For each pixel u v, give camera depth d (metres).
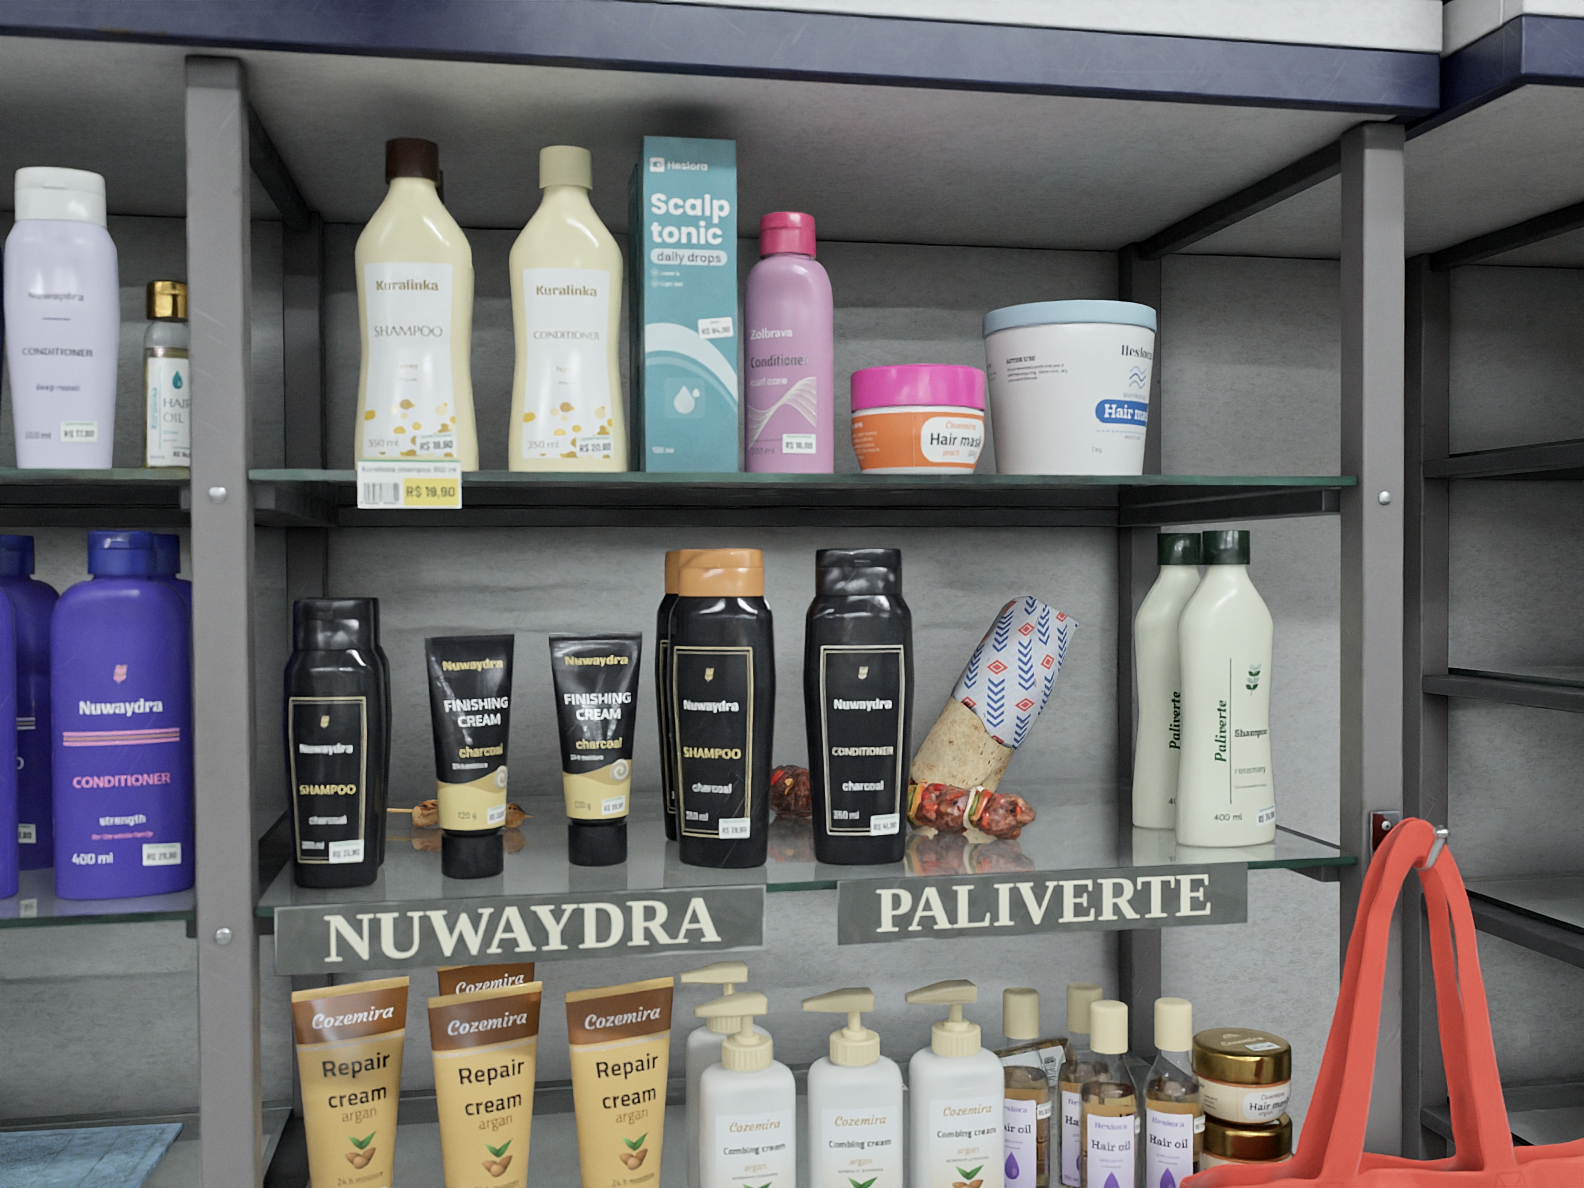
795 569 1.323
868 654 0.957
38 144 1.013
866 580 0.960
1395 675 0.985
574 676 0.971
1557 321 1.461
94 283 0.868
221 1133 0.851
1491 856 1.459
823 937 1.334
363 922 0.867
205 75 0.838
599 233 0.933
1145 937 1.352
